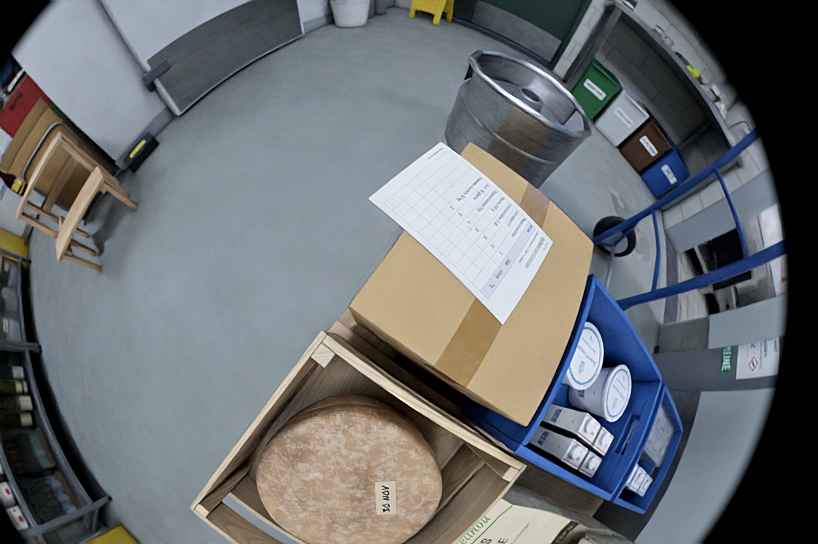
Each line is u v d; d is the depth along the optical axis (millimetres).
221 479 269
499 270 250
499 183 279
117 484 439
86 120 389
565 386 427
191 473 505
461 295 246
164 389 566
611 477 210
